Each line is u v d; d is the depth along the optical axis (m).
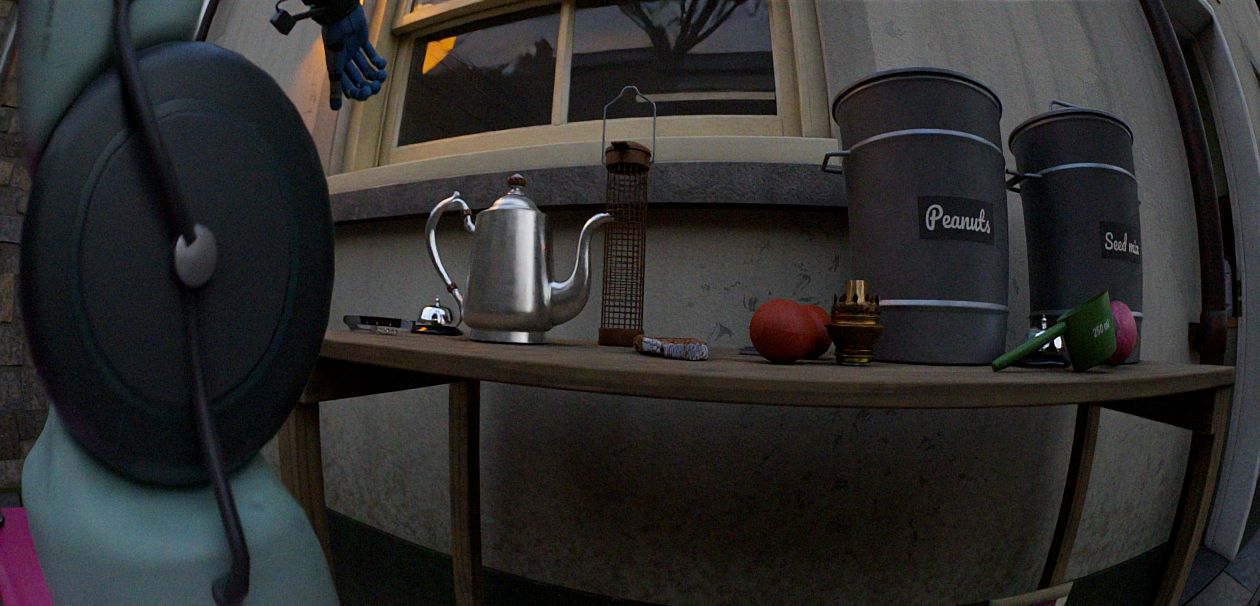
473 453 0.902
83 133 0.064
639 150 0.700
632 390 0.377
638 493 0.896
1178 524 0.362
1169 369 0.236
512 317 0.606
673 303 0.890
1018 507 0.654
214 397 0.112
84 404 0.069
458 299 0.676
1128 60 0.520
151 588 0.073
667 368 0.390
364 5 1.197
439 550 1.028
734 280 0.859
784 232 0.834
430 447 1.038
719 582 0.840
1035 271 0.504
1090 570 0.547
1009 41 0.672
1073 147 0.398
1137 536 0.488
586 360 0.433
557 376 0.396
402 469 1.062
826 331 0.528
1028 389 0.277
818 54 0.861
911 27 0.752
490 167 0.971
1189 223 0.454
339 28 0.450
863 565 0.757
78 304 0.068
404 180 1.040
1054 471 0.628
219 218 0.111
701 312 0.874
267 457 1.242
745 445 0.841
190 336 0.101
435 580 1.027
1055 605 0.403
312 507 0.520
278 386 0.136
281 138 0.132
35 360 0.054
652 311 0.901
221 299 0.114
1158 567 0.415
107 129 0.072
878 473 0.763
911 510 0.736
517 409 0.975
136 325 0.086
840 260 0.802
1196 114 0.327
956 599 0.681
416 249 1.065
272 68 1.328
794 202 0.783
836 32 0.801
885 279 0.511
